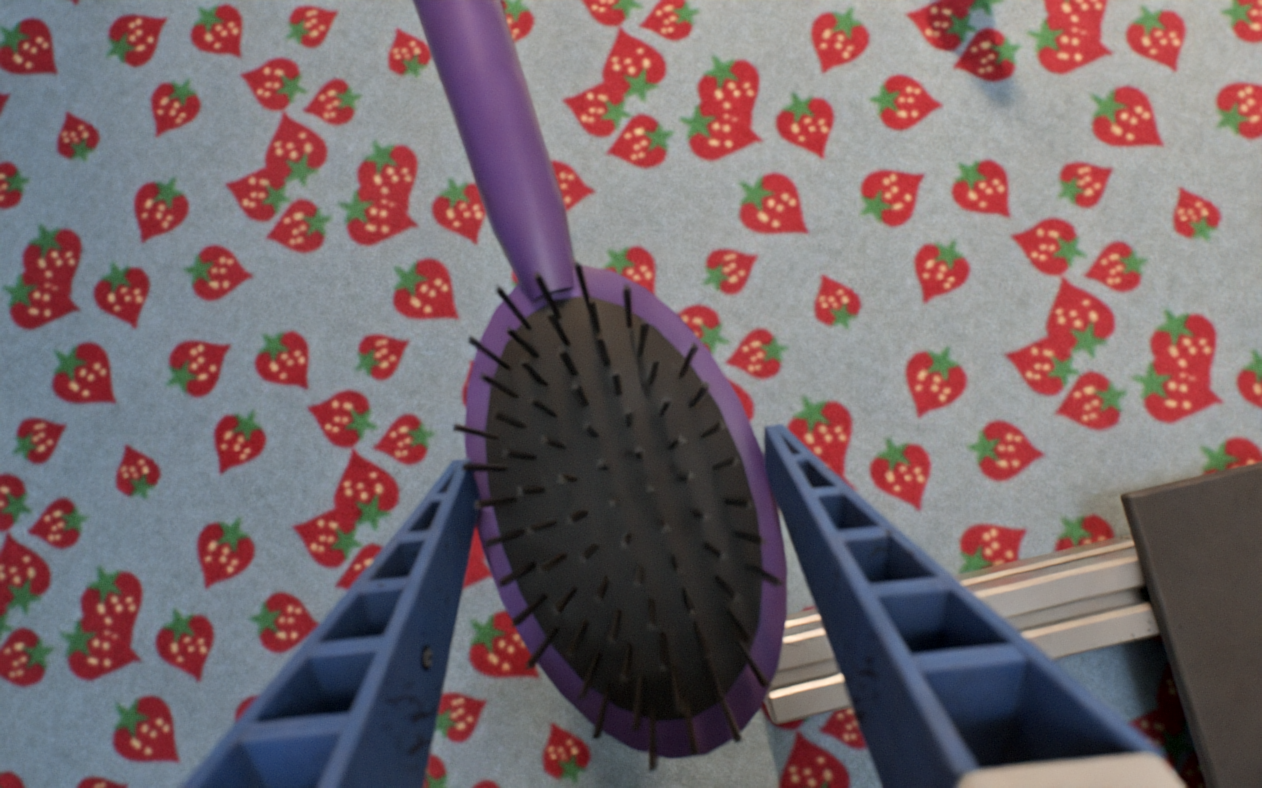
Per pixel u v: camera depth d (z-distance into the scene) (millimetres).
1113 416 281
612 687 138
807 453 127
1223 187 286
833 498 113
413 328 294
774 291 290
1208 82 290
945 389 284
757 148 295
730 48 299
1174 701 271
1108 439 280
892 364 286
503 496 144
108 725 286
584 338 145
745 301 290
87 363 298
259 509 291
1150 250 285
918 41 296
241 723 80
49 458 296
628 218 295
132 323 299
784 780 274
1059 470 280
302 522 289
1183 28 292
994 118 292
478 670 282
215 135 304
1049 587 247
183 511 292
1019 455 281
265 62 306
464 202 298
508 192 147
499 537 130
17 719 287
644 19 301
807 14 299
